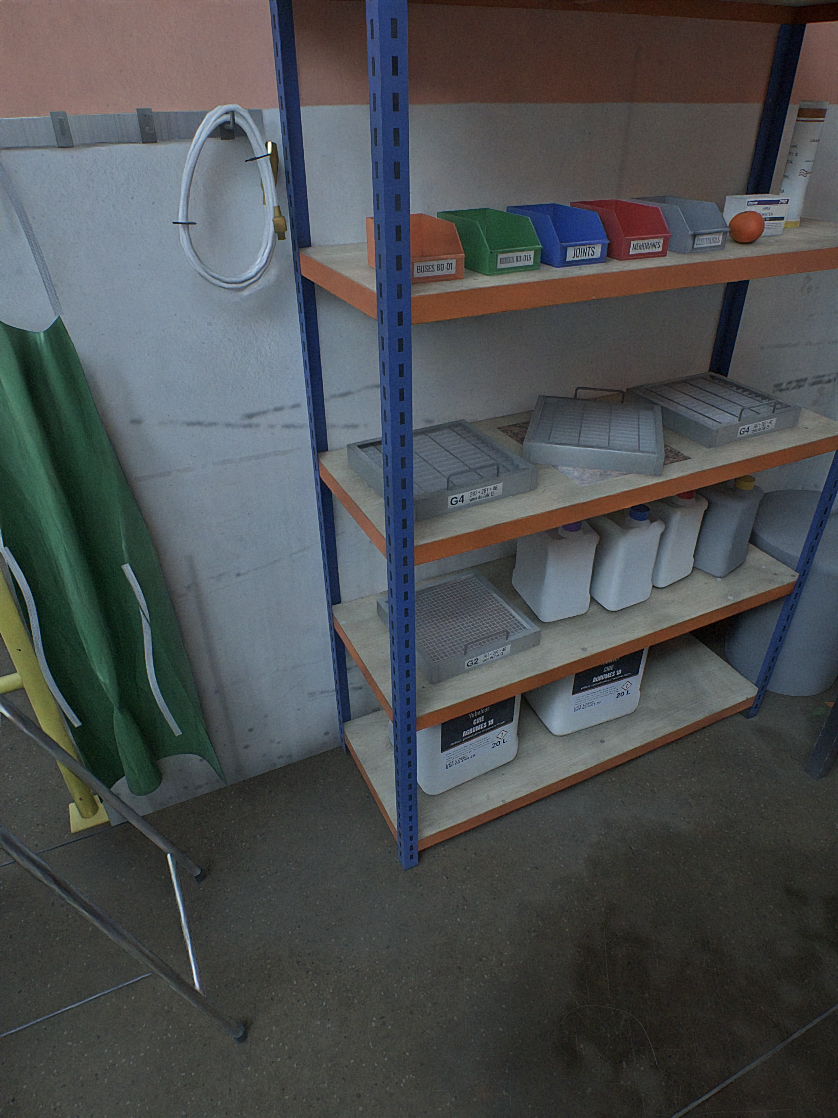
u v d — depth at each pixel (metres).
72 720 1.520
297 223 1.306
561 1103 1.331
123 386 1.324
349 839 1.826
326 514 1.656
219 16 1.102
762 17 1.491
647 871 1.738
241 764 1.953
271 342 1.404
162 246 1.235
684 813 1.877
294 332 1.414
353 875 1.740
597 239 1.183
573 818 1.870
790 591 1.881
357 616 1.759
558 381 1.761
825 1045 1.403
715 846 1.792
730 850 1.782
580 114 1.439
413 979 1.530
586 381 1.799
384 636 1.693
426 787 1.794
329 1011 1.477
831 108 1.699
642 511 1.636
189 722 1.772
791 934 1.597
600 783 1.964
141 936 1.613
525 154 1.432
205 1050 1.414
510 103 1.367
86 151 1.118
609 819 1.866
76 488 1.356
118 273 1.226
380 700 1.558
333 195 1.314
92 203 1.157
